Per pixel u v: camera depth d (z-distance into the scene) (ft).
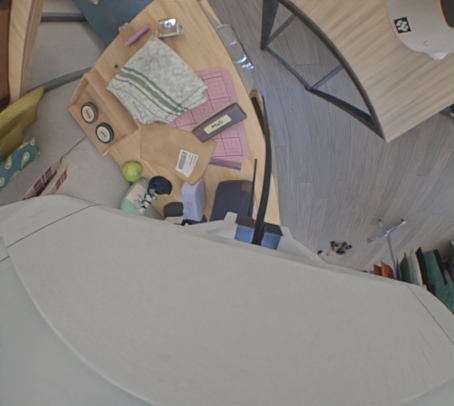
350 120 1.811
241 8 0.778
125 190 1.844
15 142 0.463
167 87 0.723
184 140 1.176
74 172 1.226
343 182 3.196
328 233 5.104
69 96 0.901
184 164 1.389
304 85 1.637
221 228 0.204
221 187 1.361
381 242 3.817
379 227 3.416
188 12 0.284
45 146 0.866
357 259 5.461
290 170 3.838
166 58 0.540
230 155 1.188
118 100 0.920
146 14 0.283
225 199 1.273
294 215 5.173
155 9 0.258
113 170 1.663
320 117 2.218
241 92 0.727
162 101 0.824
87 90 0.799
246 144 1.054
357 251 5.039
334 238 5.156
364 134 1.814
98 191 1.516
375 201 2.879
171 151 1.314
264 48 1.269
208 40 0.448
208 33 0.404
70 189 1.212
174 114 0.944
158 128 1.131
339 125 2.085
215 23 0.504
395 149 1.425
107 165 1.581
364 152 2.141
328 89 1.574
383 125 0.377
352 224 4.127
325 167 3.193
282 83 1.995
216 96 0.795
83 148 1.266
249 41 1.399
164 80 0.679
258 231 0.250
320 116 2.198
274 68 1.765
